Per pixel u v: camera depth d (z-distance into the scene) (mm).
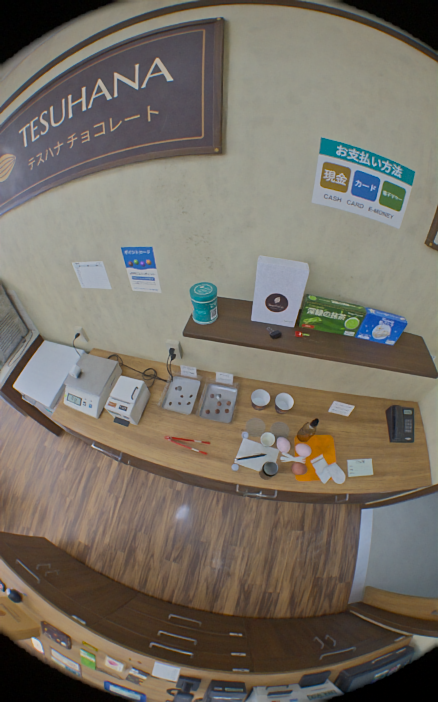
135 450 917
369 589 743
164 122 384
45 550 749
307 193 500
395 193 407
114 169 511
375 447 909
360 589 801
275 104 322
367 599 673
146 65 219
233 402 1101
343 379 1055
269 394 1137
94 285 917
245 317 761
